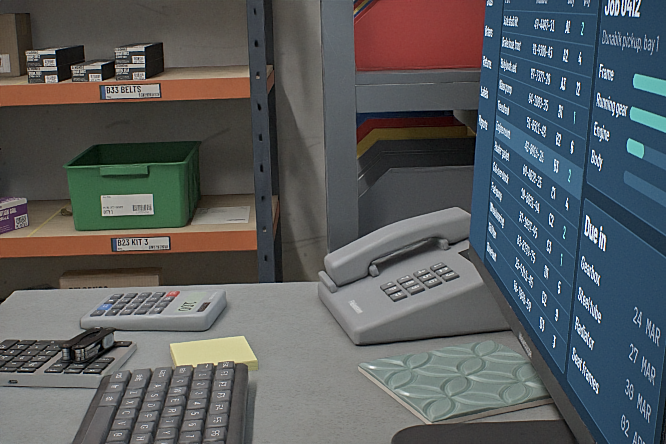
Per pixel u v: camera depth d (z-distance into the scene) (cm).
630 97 46.9
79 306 118.7
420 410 83.7
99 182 252.2
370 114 213.0
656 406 41.8
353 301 109.3
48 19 290.5
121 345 101.8
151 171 252.0
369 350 101.0
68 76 255.6
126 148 290.1
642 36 45.4
